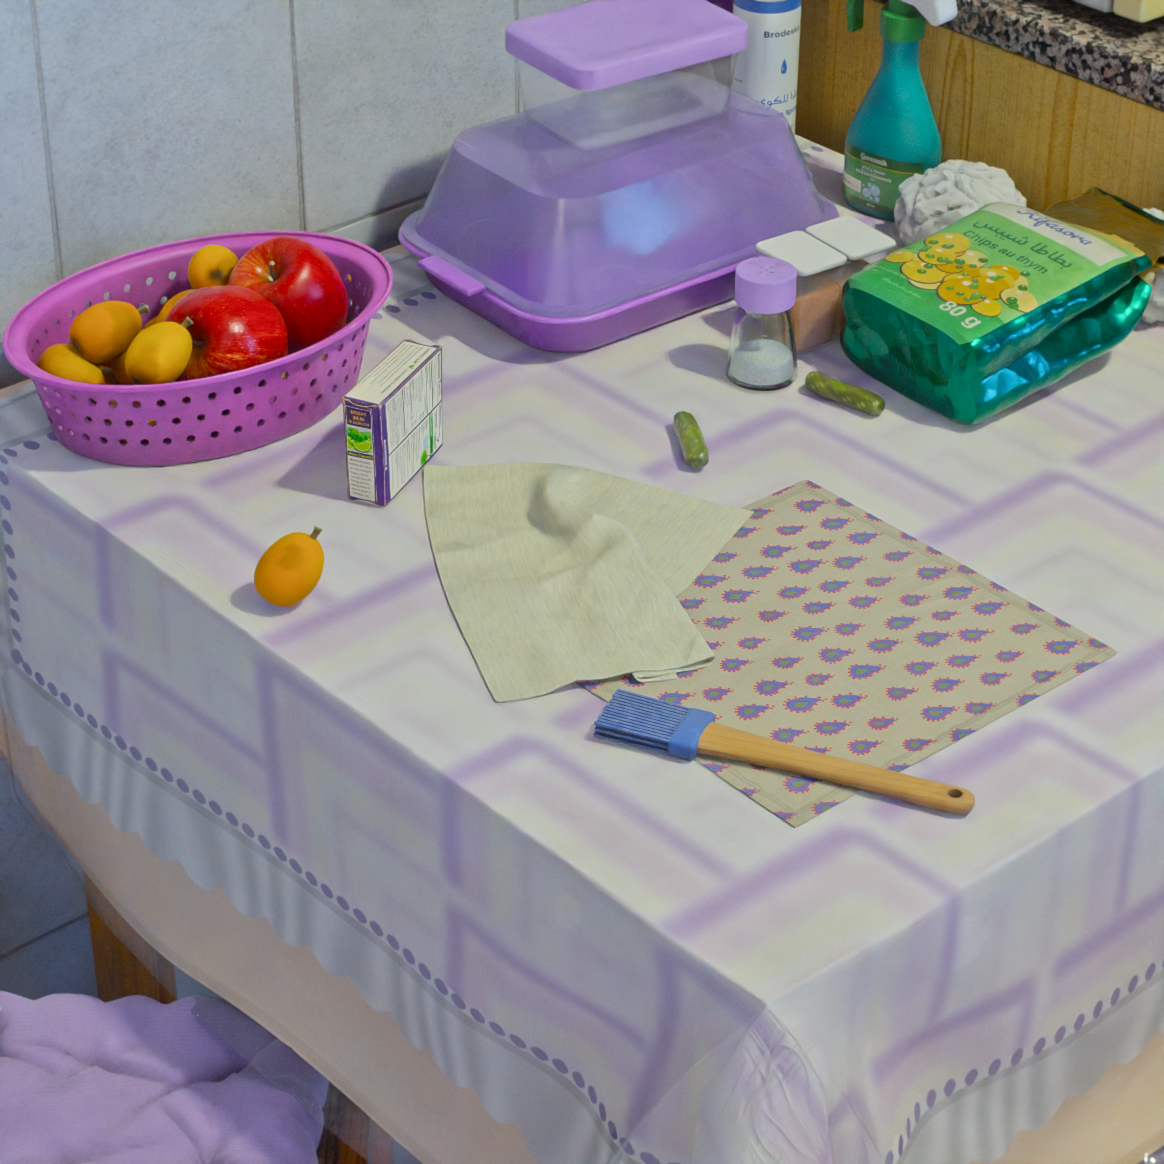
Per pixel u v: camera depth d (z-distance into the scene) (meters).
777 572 1.675
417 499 1.746
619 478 1.766
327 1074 1.686
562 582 1.646
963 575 1.673
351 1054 1.687
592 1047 1.505
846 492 1.757
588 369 1.891
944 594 1.656
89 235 1.894
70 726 1.835
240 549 1.695
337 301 1.824
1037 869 1.468
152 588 1.691
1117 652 1.608
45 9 1.796
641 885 1.426
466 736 1.534
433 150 2.072
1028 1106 1.580
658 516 1.727
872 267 1.859
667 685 1.574
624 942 1.427
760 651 1.604
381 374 1.730
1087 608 1.646
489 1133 1.603
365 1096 1.670
